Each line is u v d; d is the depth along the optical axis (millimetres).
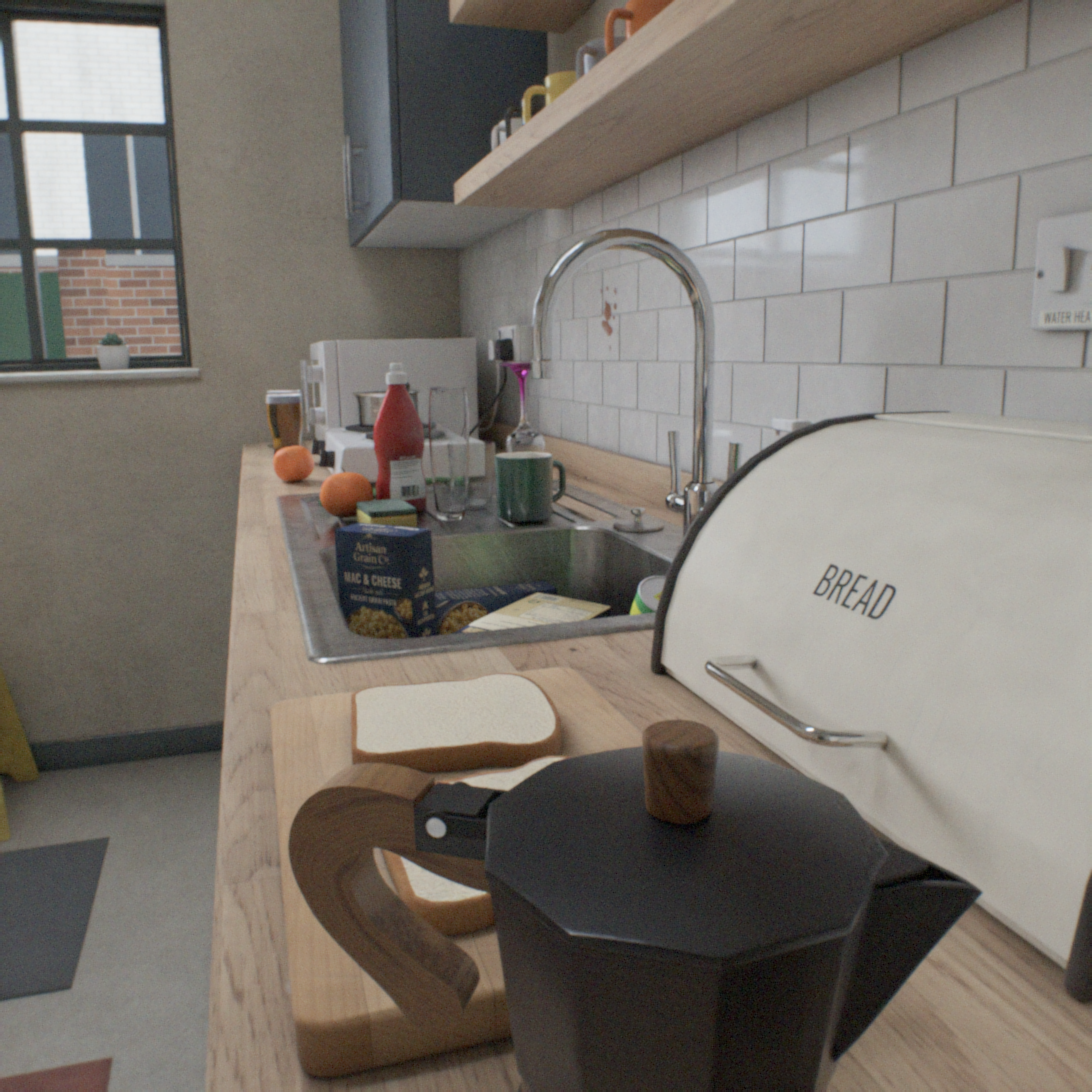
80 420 2381
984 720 375
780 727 507
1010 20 696
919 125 806
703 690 594
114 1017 1559
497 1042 305
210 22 2286
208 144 2343
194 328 2424
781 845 184
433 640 737
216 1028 311
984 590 408
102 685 2532
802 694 489
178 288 2553
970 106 746
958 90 757
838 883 174
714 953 156
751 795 205
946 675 402
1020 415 726
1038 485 442
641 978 162
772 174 1039
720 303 1184
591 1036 169
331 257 2496
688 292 980
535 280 1921
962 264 773
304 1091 283
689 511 1025
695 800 189
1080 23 637
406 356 2074
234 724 577
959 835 376
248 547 1120
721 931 161
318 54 2380
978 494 463
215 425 2490
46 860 2054
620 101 980
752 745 537
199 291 2409
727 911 165
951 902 181
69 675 2499
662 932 161
